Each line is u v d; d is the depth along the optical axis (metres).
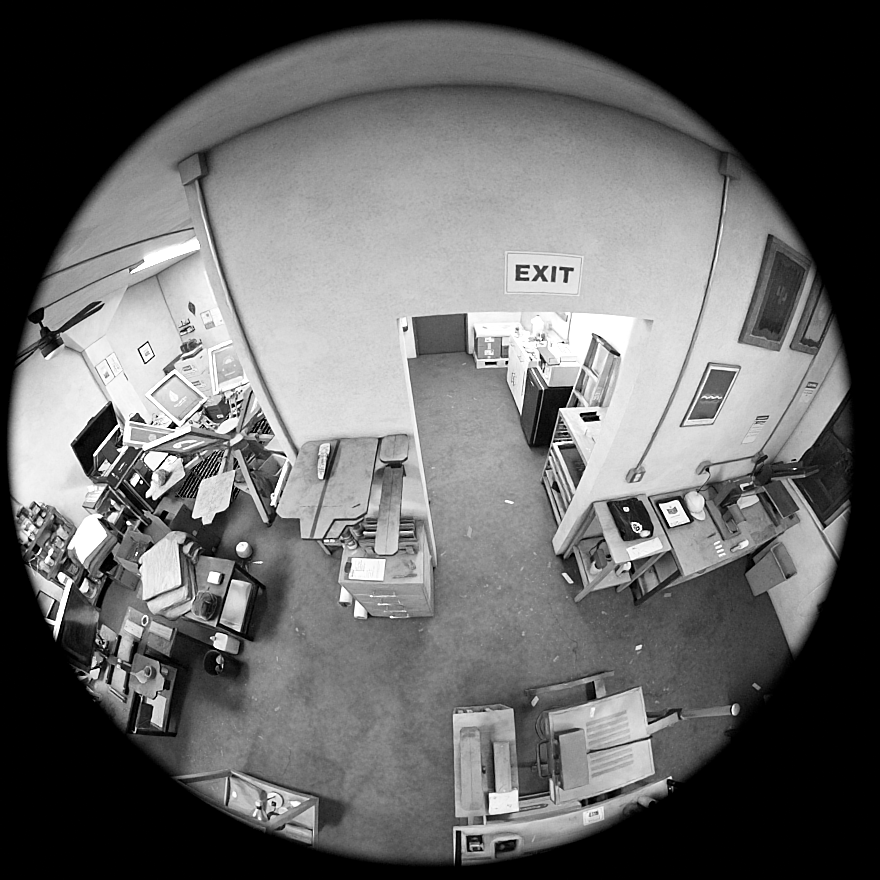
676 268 0.797
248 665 1.771
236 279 0.856
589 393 2.775
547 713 0.834
